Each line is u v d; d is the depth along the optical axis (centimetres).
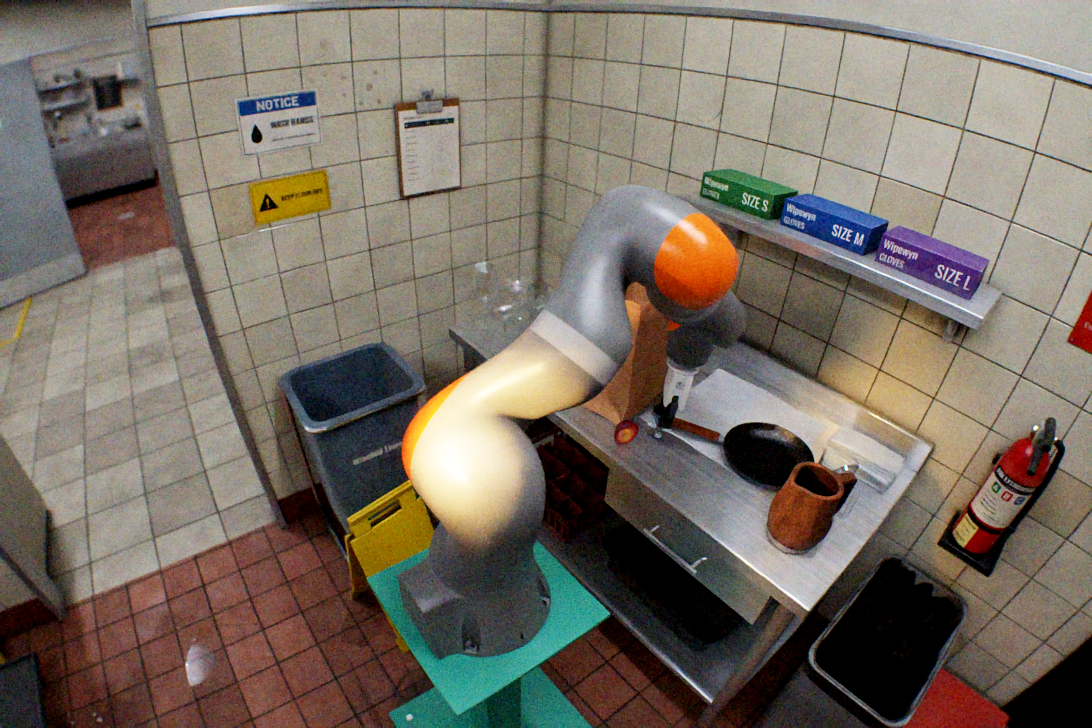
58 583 164.1
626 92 159.0
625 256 72.4
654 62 146.6
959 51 85.3
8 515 151.2
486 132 181.7
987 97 84.1
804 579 95.9
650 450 127.6
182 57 113.1
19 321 335.4
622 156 170.0
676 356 113.7
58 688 129.5
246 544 195.0
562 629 90.3
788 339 144.0
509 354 72.5
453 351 220.2
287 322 168.6
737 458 124.5
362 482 171.2
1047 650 99.1
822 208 109.0
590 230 74.0
